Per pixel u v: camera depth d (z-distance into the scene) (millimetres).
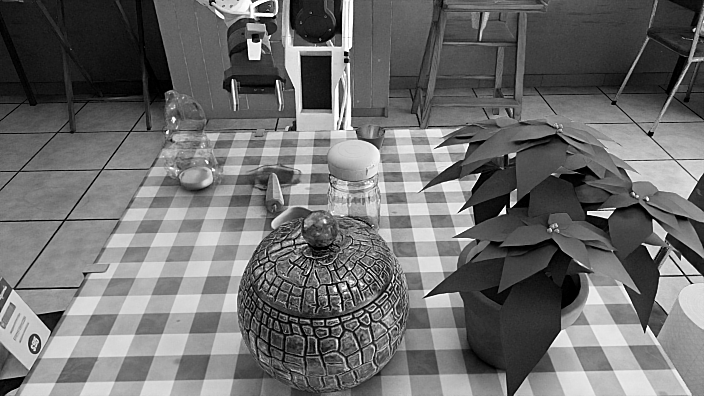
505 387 594
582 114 2886
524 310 443
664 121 2804
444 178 621
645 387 592
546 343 427
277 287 502
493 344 583
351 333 496
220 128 2781
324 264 511
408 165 1008
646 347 639
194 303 708
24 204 2202
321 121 1294
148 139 2684
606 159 459
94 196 2248
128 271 762
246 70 991
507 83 3196
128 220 867
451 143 583
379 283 514
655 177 2335
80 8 2890
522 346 432
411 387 595
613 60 3130
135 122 2852
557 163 444
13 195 2260
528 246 432
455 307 697
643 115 2868
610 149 2553
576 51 3092
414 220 860
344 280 500
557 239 429
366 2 2490
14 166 2467
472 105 2293
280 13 2513
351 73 2699
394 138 1101
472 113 2909
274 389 594
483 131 569
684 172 2369
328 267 508
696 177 2332
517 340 434
